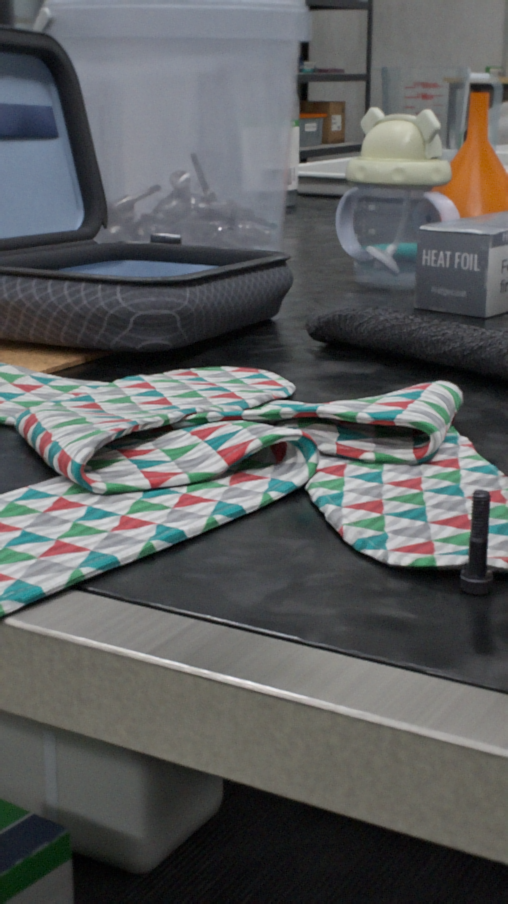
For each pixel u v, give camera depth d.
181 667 0.351
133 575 0.412
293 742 0.338
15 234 0.802
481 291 0.831
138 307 0.667
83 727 0.373
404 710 0.327
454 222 0.867
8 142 0.809
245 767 0.347
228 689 0.344
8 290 0.689
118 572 0.415
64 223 0.856
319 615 0.383
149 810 1.086
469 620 0.381
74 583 0.401
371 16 7.716
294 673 0.347
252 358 0.716
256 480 0.492
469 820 0.317
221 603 0.391
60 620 0.379
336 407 0.527
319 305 0.875
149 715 0.360
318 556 0.429
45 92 0.857
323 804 0.338
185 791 1.130
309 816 1.200
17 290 0.687
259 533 0.450
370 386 0.656
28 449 0.545
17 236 0.784
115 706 0.365
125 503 0.467
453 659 0.356
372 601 0.394
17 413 0.586
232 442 0.504
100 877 1.109
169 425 0.548
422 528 0.444
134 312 0.667
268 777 0.344
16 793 1.145
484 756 0.311
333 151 7.553
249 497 0.475
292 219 1.356
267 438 0.497
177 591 0.400
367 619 0.381
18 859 0.925
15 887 0.923
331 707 0.330
